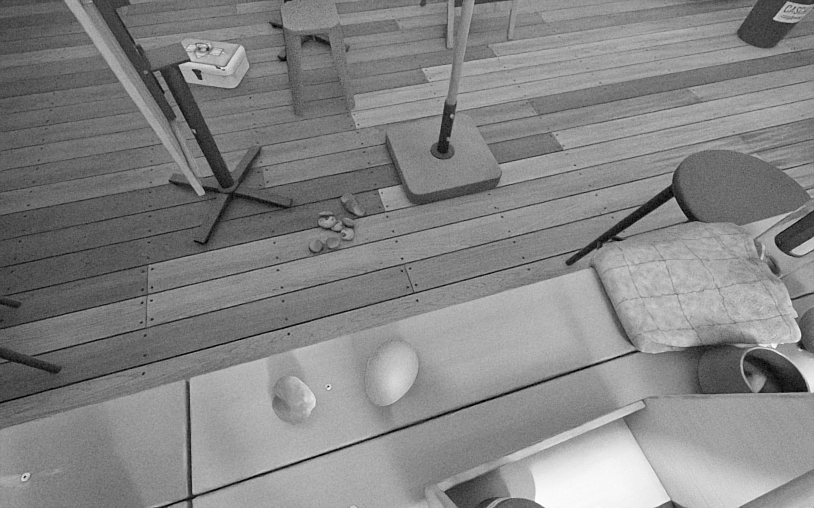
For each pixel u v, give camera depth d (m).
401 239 1.734
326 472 0.437
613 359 0.521
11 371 1.377
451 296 1.596
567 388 0.496
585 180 1.962
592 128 2.171
